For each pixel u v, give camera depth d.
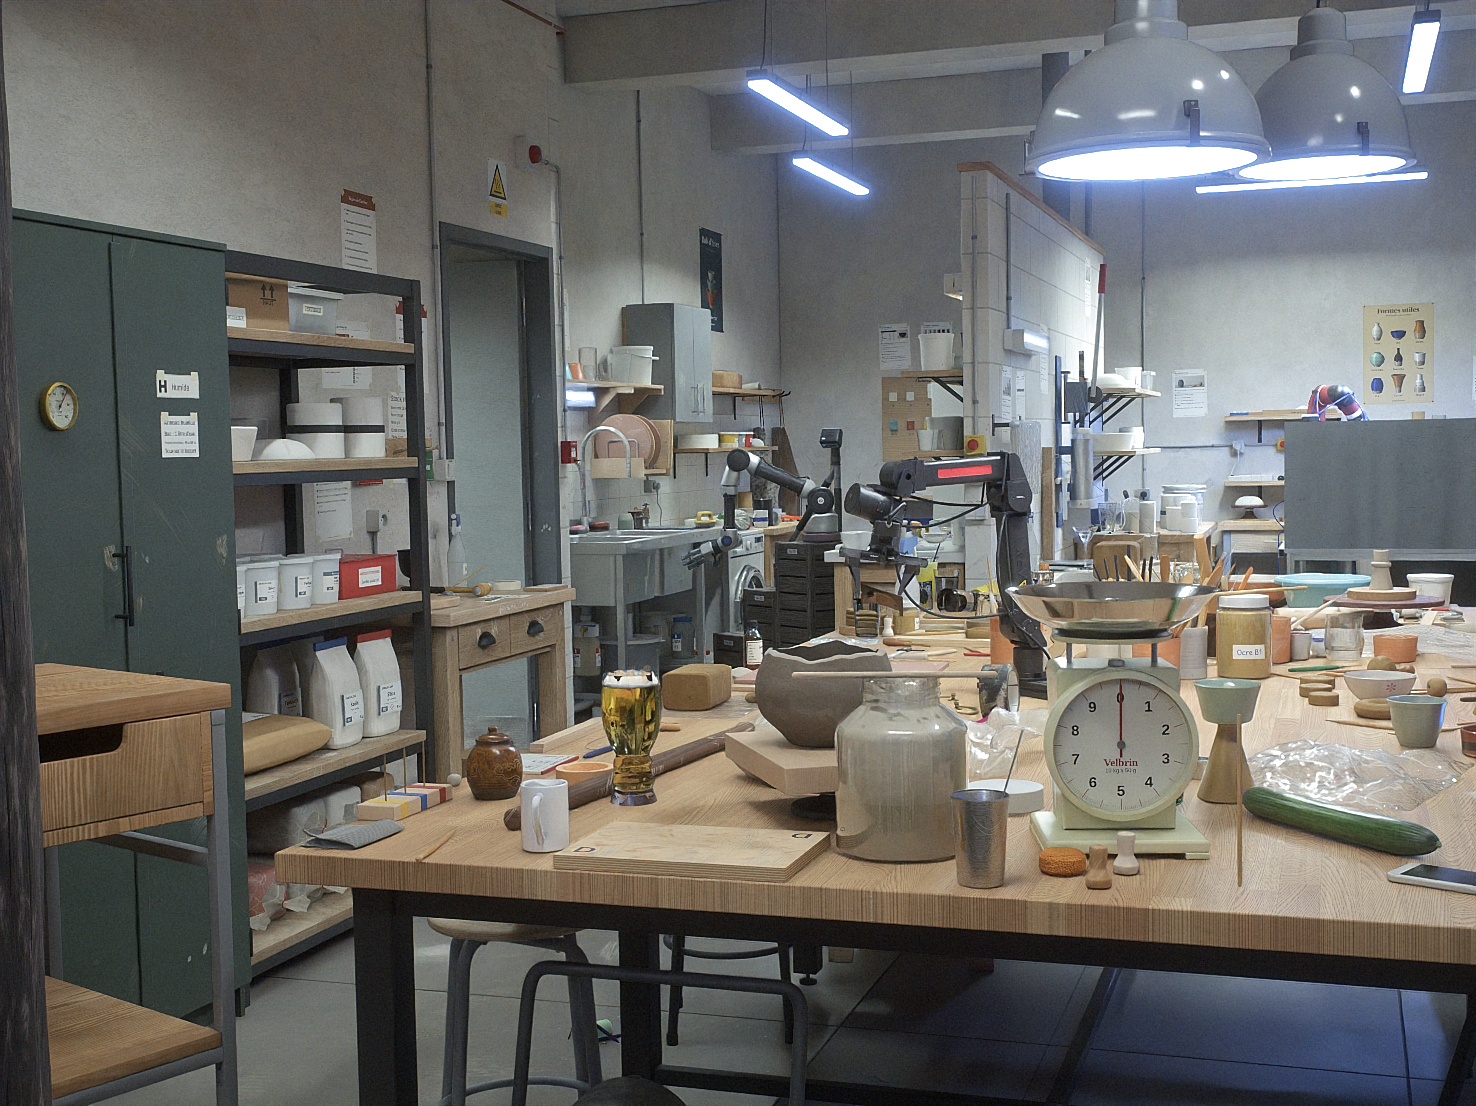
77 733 2.761
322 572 4.721
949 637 4.567
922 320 11.790
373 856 2.313
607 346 9.260
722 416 10.979
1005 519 3.576
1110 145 3.236
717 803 2.608
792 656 2.477
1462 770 2.752
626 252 9.505
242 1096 3.706
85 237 3.662
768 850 2.220
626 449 8.725
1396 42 9.525
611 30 8.646
